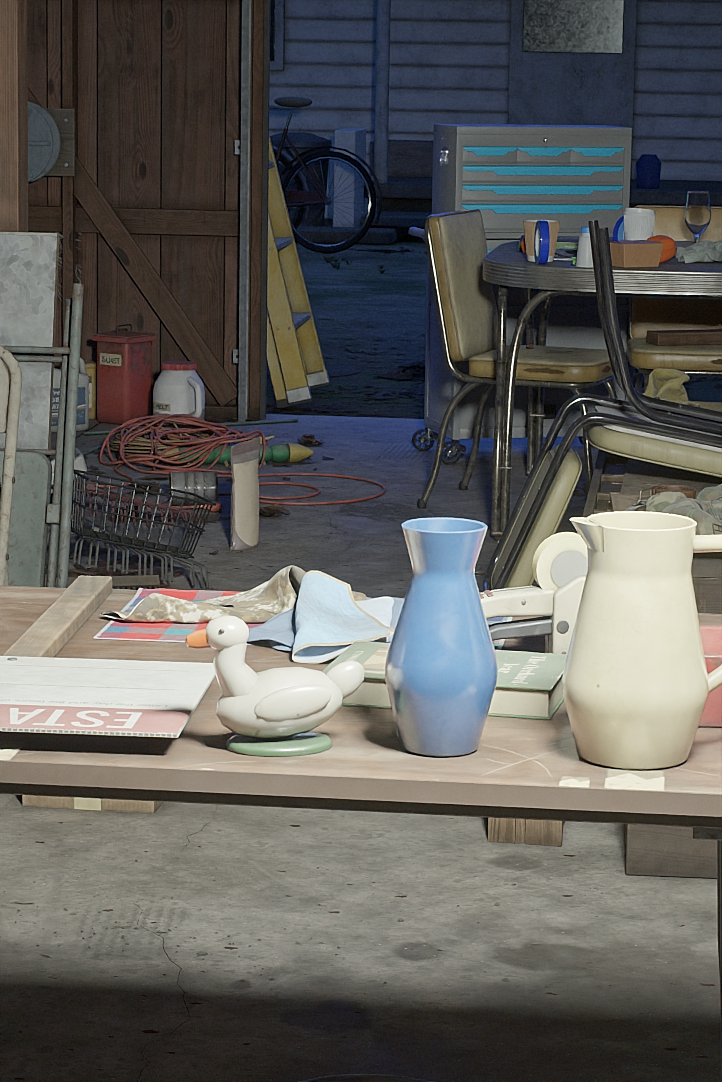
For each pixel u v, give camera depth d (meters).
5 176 5.764
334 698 2.455
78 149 10.173
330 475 8.844
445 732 2.431
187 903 4.456
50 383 5.705
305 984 4.083
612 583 2.390
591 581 2.410
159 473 8.827
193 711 2.597
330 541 7.702
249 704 2.432
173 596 3.118
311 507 8.258
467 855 4.746
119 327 10.272
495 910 4.447
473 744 2.451
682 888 4.580
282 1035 3.872
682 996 4.059
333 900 4.485
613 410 6.135
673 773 2.404
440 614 2.417
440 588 2.419
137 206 10.185
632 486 5.872
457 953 4.234
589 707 2.401
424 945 4.269
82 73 10.123
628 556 2.379
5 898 4.466
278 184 10.797
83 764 2.400
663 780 2.380
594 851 4.782
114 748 2.457
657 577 2.383
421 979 4.113
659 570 2.382
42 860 4.675
